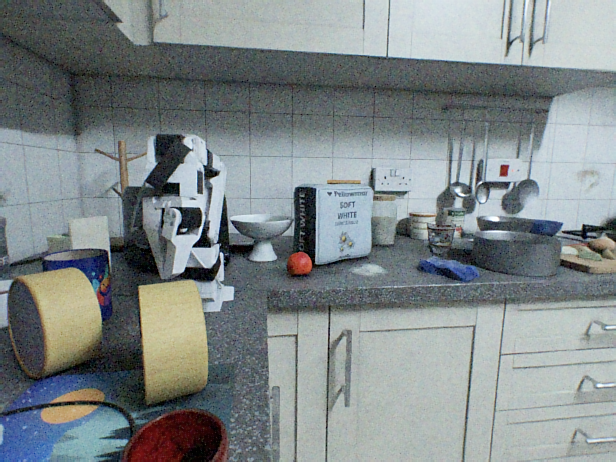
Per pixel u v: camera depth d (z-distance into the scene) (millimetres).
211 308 546
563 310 790
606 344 814
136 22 842
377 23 900
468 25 940
